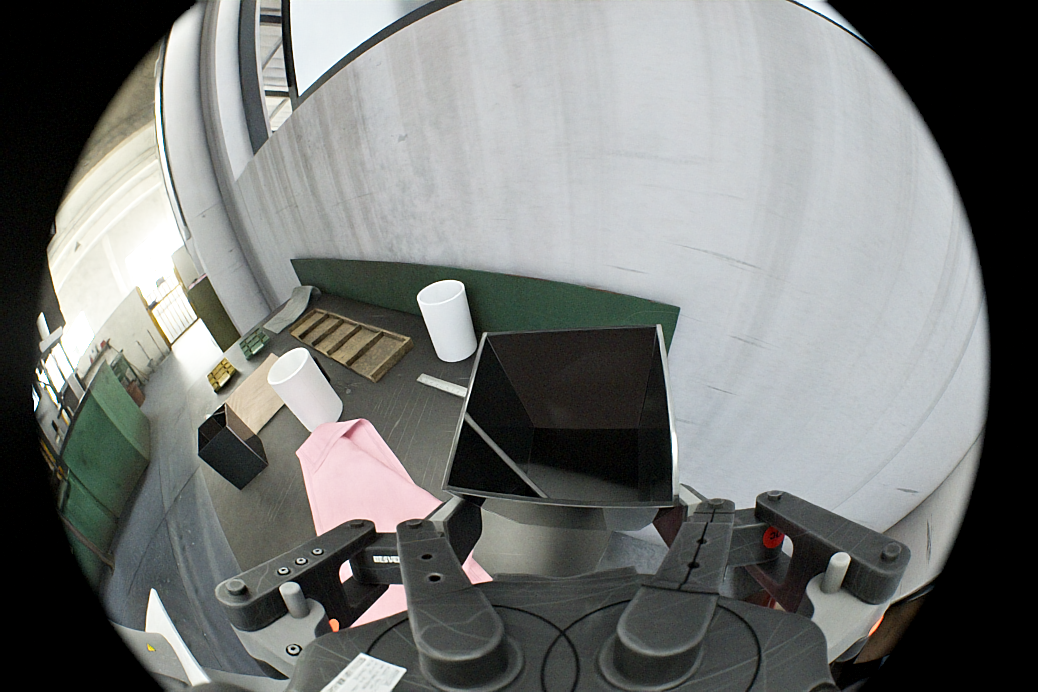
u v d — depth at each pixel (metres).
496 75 0.237
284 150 0.477
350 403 0.427
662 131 0.211
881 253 0.119
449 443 0.358
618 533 0.908
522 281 0.408
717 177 0.212
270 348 0.599
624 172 0.264
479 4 0.162
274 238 0.810
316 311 0.671
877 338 0.166
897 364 0.149
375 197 0.461
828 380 0.248
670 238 0.286
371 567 0.069
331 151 0.424
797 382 0.284
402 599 0.216
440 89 0.273
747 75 0.116
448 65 0.243
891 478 0.193
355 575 0.068
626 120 0.221
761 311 0.270
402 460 0.345
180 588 0.517
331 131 0.388
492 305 0.469
